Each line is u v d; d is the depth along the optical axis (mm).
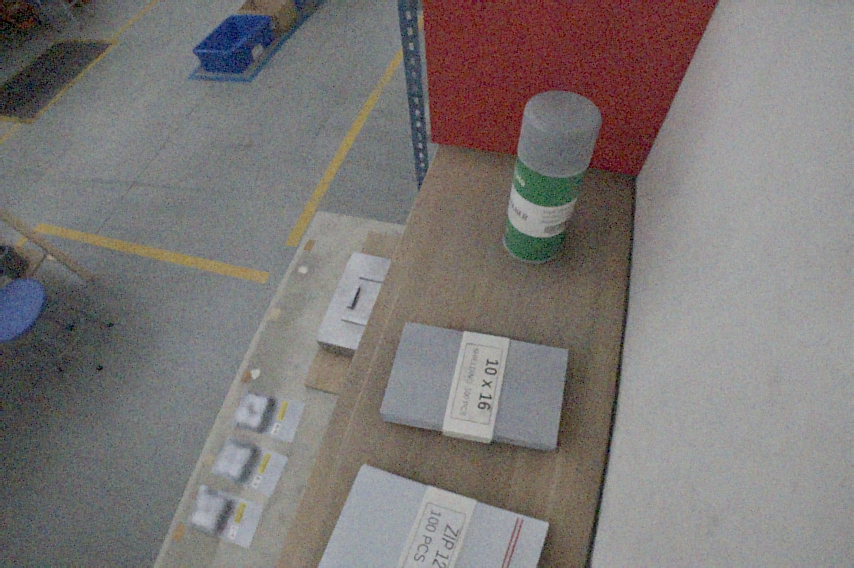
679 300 347
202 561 885
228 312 2029
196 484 968
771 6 259
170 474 1675
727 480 209
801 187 202
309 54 3017
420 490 391
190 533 914
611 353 471
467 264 530
